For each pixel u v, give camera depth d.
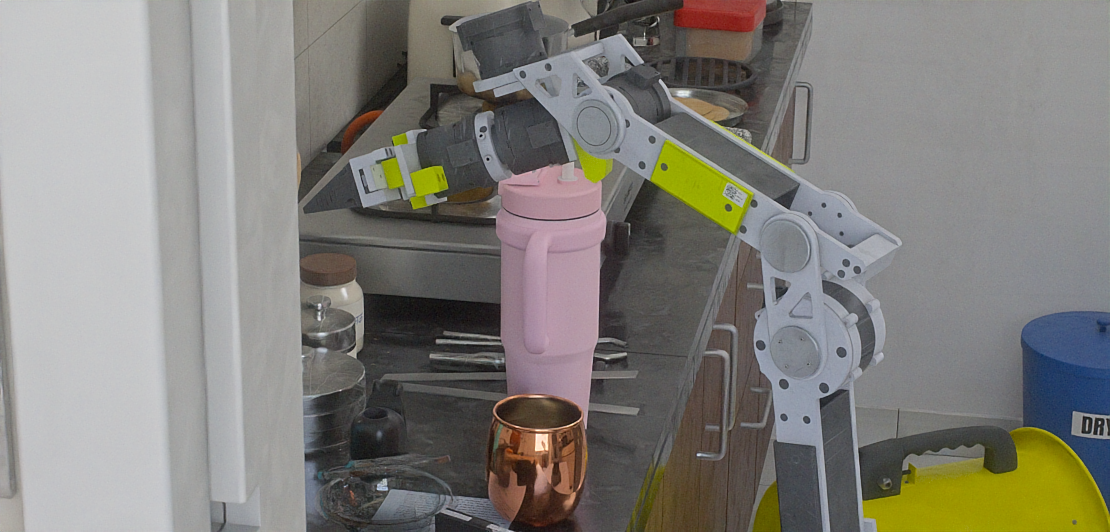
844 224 1.811
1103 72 4.058
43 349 0.722
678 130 1.831
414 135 1.916
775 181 1.812
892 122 4.154
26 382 0.727
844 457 1.854
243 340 0.756
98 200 0.701
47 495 0.740
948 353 4.284
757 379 3.803
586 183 2.249
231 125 0.727
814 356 1.781
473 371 2.495
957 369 4.292
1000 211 4.175
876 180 4.196
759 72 3.658
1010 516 3.276
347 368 2.324
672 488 2.695
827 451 1.829
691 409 2.833
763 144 3.304
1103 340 4.014
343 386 2.283
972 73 4.099
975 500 3.283
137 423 0.725
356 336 2.522
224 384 0.757
